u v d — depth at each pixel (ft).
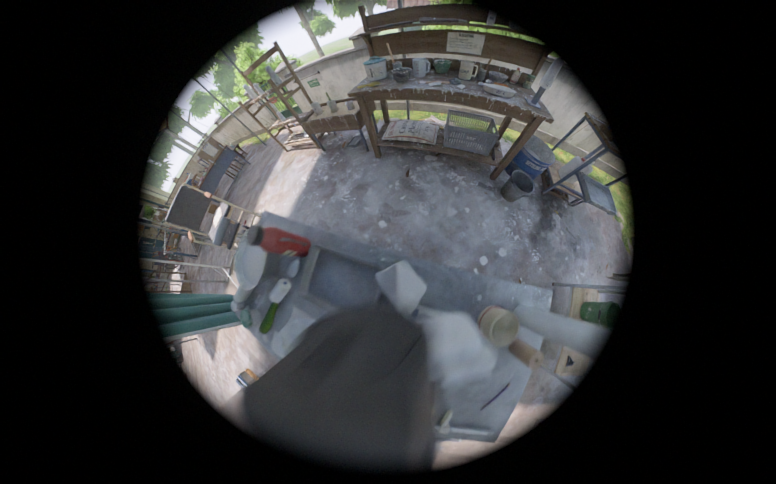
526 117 1.794
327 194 5.137
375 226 4.384
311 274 1.574
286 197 5.630
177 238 9.332
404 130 4.062
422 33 1.675
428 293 1.308
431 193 4.354
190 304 1.816
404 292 0.843
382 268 1.348
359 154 5.485
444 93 2.072
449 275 1.320
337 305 1.419
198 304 2.033
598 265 2.280
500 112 2.026
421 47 2.031
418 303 1.184
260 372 3.385
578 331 0.371
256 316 1.471
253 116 4.149
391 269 1.287
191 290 5.834
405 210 4.361
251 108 6.618
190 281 3.282
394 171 4.881
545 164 2.643
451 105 4.981
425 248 3.921
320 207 5.017
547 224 3.256
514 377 0.798
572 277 2.556
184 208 2.645
